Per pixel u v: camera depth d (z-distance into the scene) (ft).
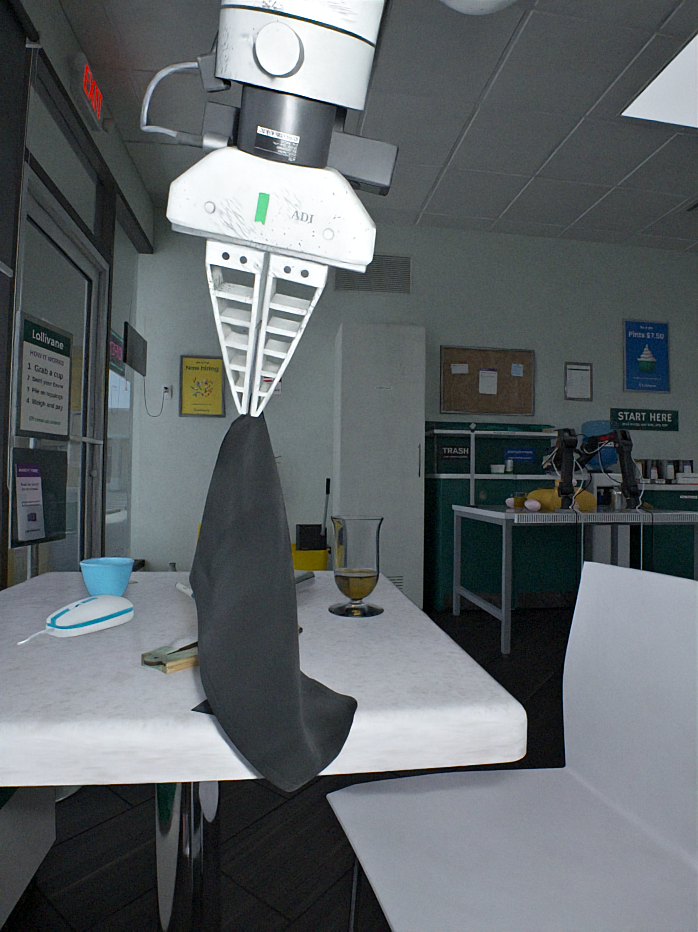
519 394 13.979
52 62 6.913
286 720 1.005
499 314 14.007
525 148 10.325
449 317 13.819
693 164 10.595
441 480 11.930
